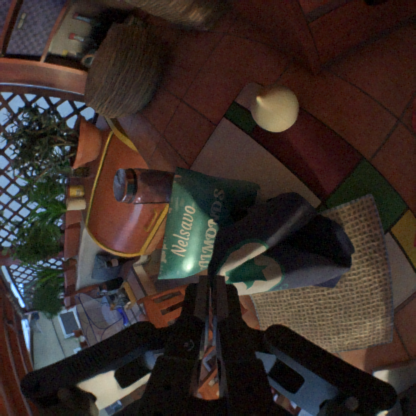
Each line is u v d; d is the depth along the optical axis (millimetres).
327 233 215
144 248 1103
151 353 59
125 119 599
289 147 259
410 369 104
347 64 173
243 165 315
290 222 172
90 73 388
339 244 205
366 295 188
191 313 81
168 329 70
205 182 189
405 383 101
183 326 66
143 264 1198
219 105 338
